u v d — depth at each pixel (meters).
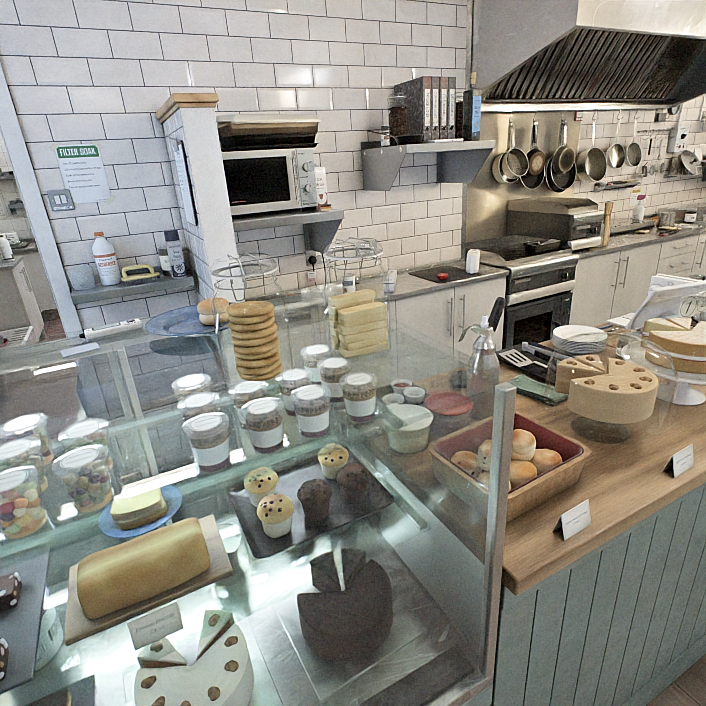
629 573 1.026
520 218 3.424
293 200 2.132
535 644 0.919
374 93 2.508
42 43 1.823
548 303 3.081
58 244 2.055
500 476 0.683
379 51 2.450
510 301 2.885
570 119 3.538
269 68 2.229
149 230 2.206
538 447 1.047
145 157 2.105
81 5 1.842
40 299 5.544
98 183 2.051
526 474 0.916
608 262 3.299
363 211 2.697
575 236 3.104
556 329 1.636
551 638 0.944
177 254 2.120
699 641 1.436
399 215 2.819
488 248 3.327
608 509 0.885
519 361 1.513
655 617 1.193
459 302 2.733
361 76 2.447
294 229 2.537
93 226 2.095
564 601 0.919
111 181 2.073
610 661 1.141
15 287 4.276
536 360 1.530
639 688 1.314
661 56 3.442
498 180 3.340
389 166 2.363
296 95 2.327
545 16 2.245
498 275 2.784
